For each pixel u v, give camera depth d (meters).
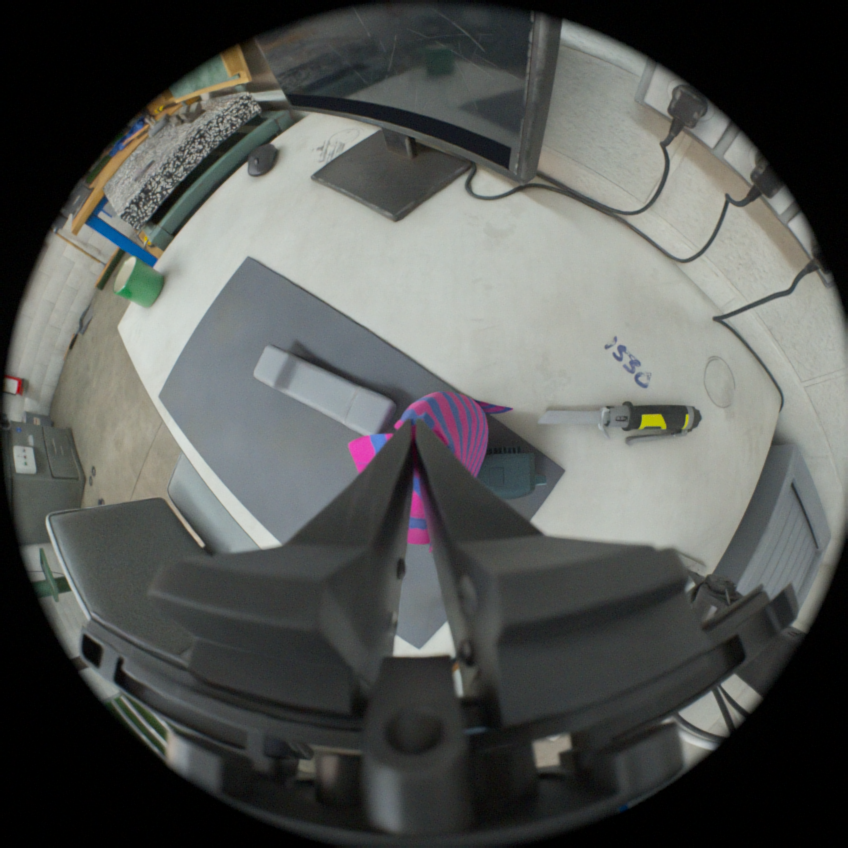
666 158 0.191
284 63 0.209
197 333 0.412
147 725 0.523
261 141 0.464
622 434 0.346
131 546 0.470
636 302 0.359
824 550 0.261
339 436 0.372
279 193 0.435
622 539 0.333
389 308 0.387
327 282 0.400
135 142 0.435
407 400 0.368
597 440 0.348
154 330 0.433
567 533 0.341
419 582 0.347
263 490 0.374
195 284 0.431
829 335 0.156
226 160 0.436
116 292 0.350
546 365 0.362
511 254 0.380
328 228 0.411
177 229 0.492
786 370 0.284
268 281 0.406
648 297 0.358
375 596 0.054
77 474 1.245
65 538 0.302
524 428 0.358
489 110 0.200
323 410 0.354
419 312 0.383
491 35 0.103
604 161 0.296
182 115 0.306
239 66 0.236
